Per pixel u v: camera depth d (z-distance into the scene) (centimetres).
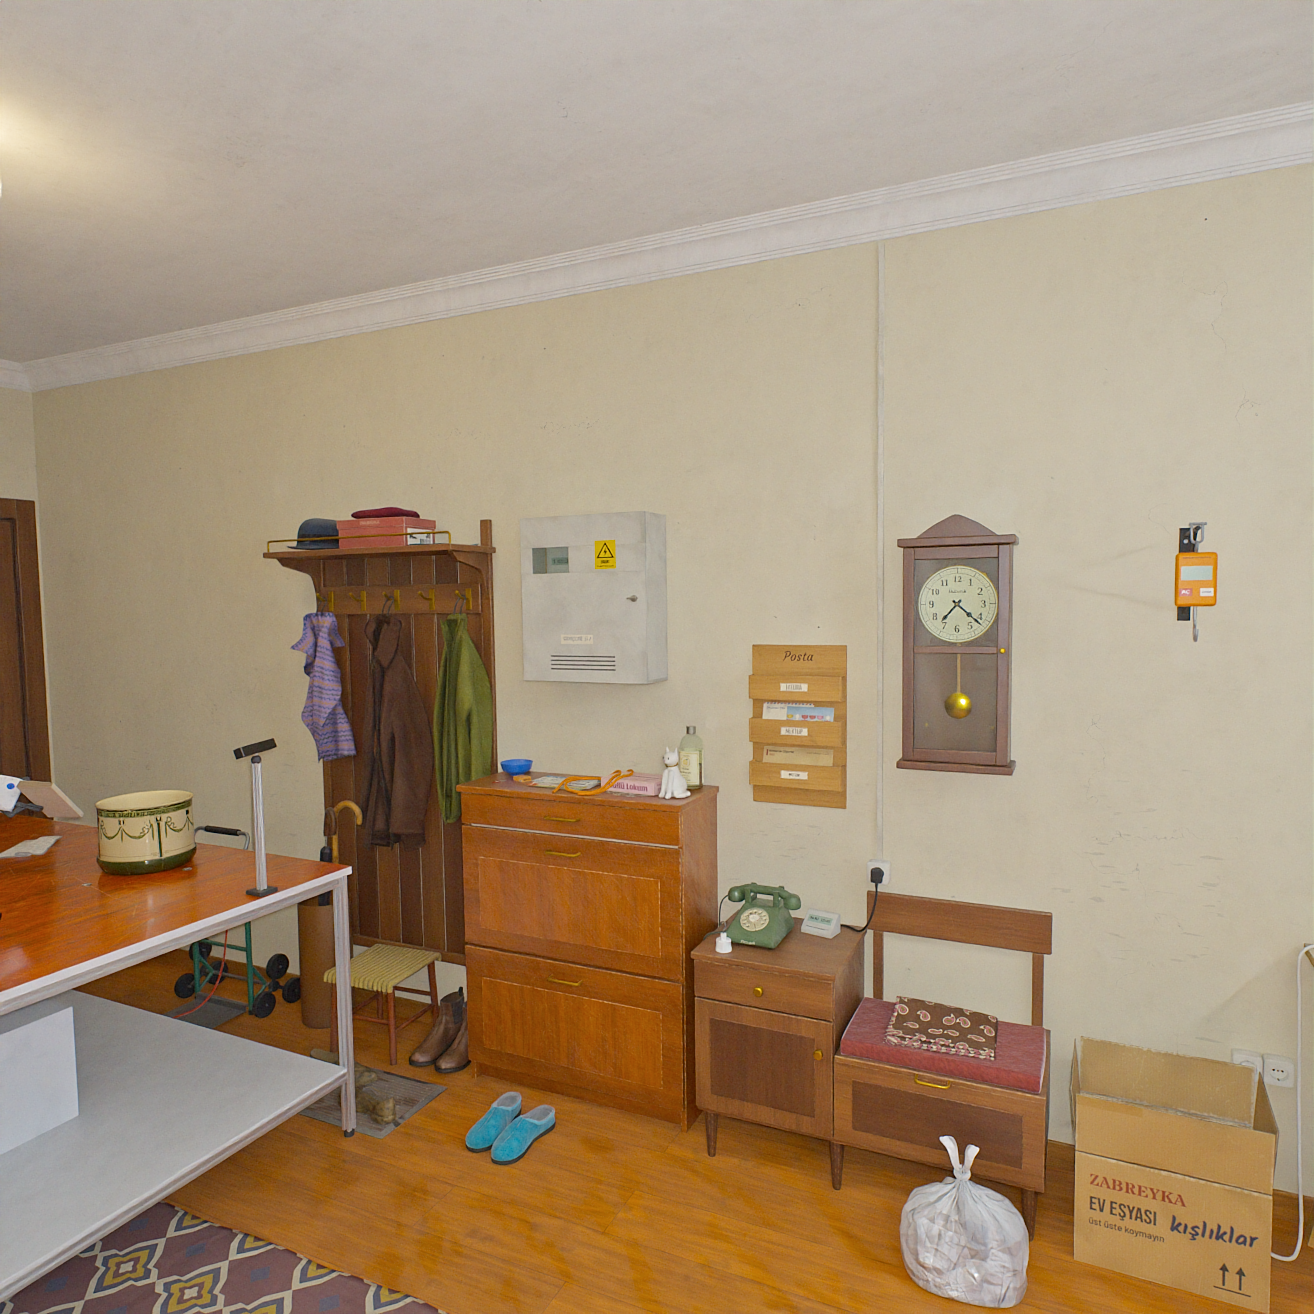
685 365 297.2
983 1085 233.1
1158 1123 215.6
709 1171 264.6
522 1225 242.7
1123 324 243.4
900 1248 232.2
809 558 284.0
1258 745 236.8
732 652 297.0
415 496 347.5
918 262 264.4
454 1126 289.1
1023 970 265.2
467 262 308.8
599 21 181.7
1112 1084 248.8
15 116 213.7
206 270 312.9
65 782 451.4
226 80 200.3
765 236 279.0
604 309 308.3
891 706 276.3
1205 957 245.2
